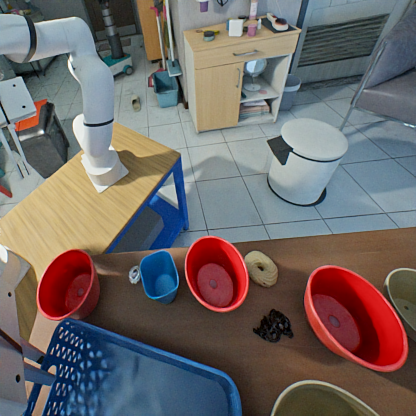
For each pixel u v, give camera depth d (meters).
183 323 0.390
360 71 1.911
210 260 0.446
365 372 0.315
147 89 2.435
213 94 1.482
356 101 1.257
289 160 1.044
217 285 0.417
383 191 1.151
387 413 0.287
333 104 1.720
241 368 0.339
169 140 1.742
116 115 2.150
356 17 1.631
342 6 1.582
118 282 0.458
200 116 1.601
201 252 0.427
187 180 1.423
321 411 0.279
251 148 1.531
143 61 3.062
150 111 2.098
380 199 1.124
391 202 1.104
